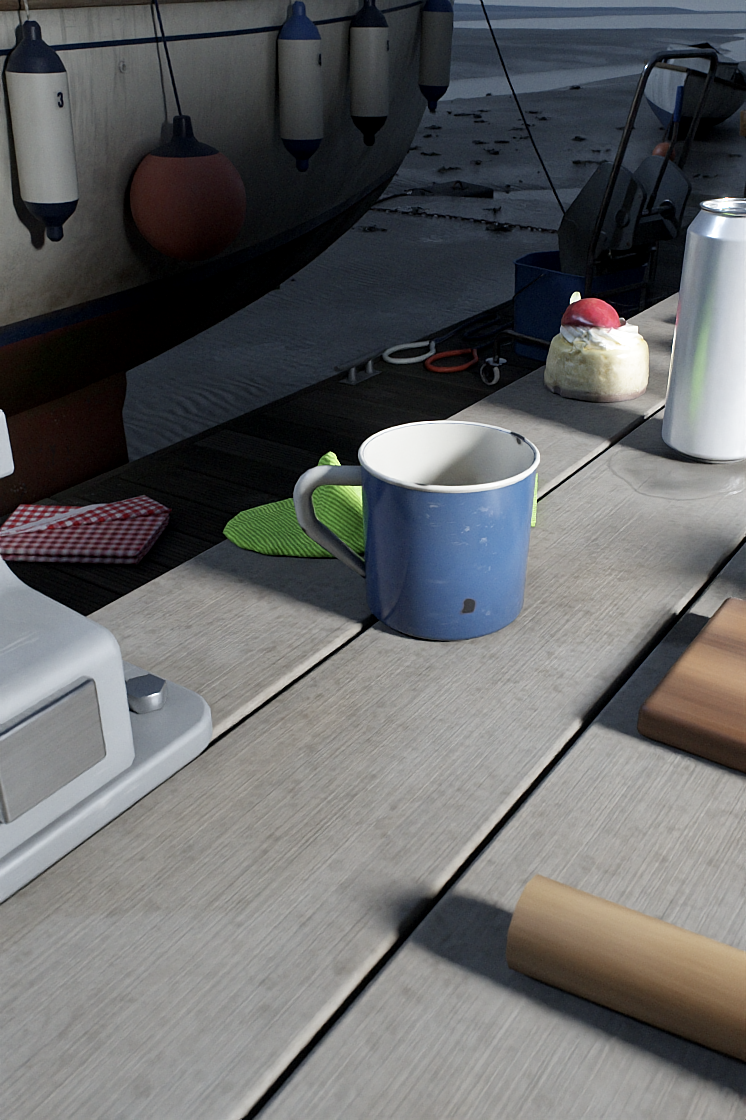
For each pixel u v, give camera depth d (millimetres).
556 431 737
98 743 366
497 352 3446
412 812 389
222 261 3920
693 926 339
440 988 318
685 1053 298
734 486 651
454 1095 287
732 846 371
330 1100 286
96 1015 311
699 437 670
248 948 333
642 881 356
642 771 408
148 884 358
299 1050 303
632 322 991
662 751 419
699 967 289
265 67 3450
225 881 359
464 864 371
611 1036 303
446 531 462
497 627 495
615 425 747
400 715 442
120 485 2797
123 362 4048
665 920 341
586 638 495
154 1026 308
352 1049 300
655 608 520
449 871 363
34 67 2525
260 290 4942
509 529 472
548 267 3464
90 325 3446
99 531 2477
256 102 3476
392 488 463
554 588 538
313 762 415
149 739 405
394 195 13100
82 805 372
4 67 2590
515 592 496
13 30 2581
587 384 785
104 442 4176
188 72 3130
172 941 336
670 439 689
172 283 3677
